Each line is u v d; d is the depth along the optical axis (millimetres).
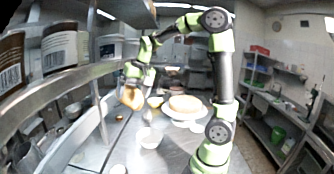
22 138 714
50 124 1478
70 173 371
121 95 353
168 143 656
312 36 790
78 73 155
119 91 346
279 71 1906
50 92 97
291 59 1493
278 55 1836
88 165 444
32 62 1026
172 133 740
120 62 337
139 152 575
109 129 714
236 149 635
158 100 1104
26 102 55
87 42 266
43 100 85
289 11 1016
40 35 673
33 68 1117
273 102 1558
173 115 710
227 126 264
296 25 1052
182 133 747
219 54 222
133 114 914
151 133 672
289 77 1645
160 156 567
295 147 1055
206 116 968
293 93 1590
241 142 2098
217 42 208
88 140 592
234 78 2695
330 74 662
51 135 545
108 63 264
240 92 2879
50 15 900
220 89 257
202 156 332
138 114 919
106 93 1057
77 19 2030
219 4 2352
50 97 98
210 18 187
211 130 287
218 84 257
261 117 2554
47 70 131
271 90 2217
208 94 4561
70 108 806
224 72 236
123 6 427
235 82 2745
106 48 415
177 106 722
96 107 459
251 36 2160
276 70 1911
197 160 344
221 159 311
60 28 109
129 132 710
